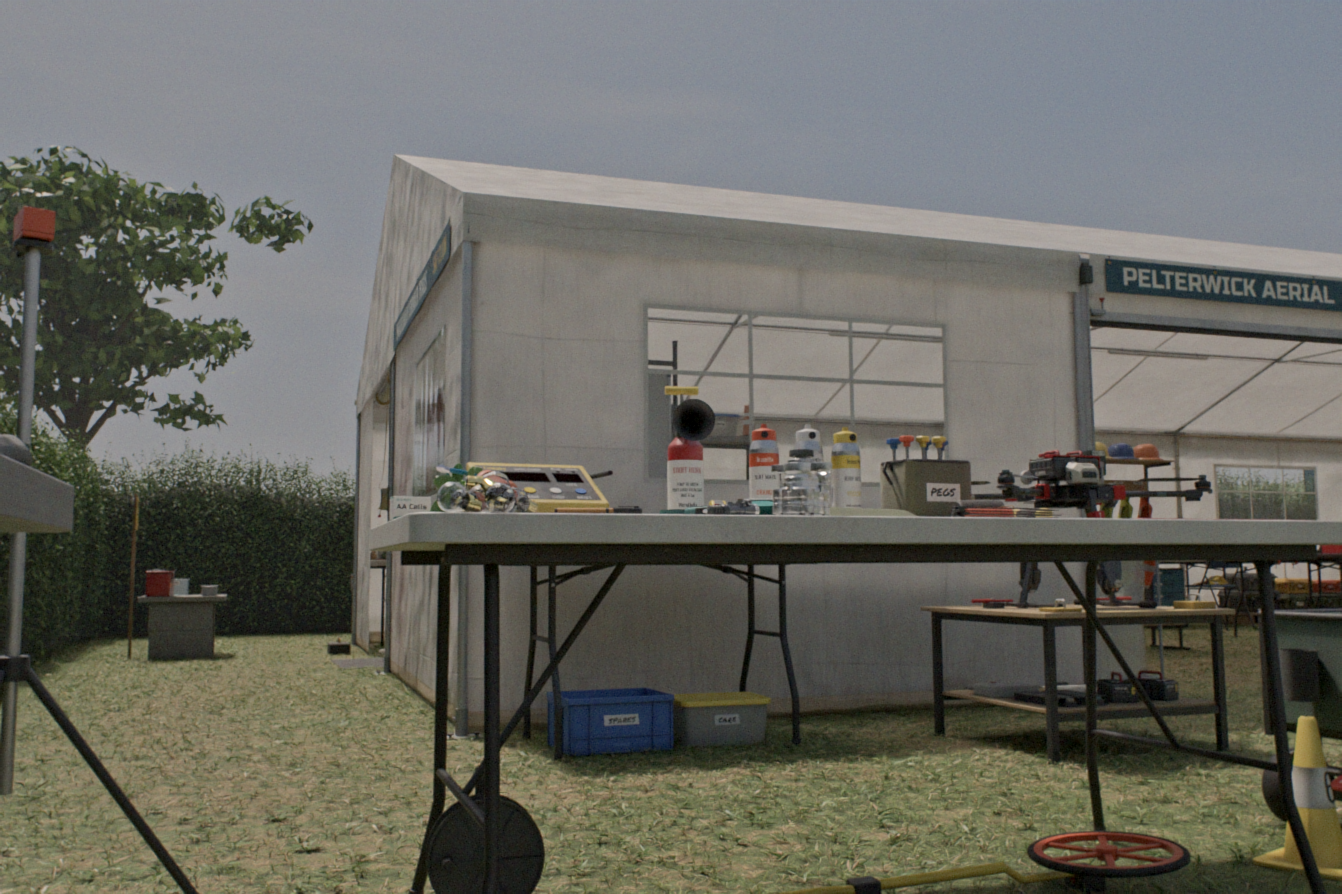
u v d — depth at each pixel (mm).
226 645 10272
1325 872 2480
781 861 2650
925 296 5578
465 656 4678
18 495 892
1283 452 13954
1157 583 5923
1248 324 6186
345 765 3990
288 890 2434
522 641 4788
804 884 2456
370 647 10086
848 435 2645
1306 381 12766
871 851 2738
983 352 5647
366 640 9240
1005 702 4220
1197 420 13362
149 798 3353
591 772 3767
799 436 2608
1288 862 2565
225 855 2737
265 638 11223
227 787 3598
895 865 2591
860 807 3203
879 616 5326
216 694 6258
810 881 2479
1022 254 5730
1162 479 4409
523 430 4875
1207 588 12813
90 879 2531
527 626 4801
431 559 2381
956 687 5417
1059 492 4409
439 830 2099
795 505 1959
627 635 4934
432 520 1721
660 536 1831
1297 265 7564
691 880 2493
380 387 8783
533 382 4913
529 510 1894
